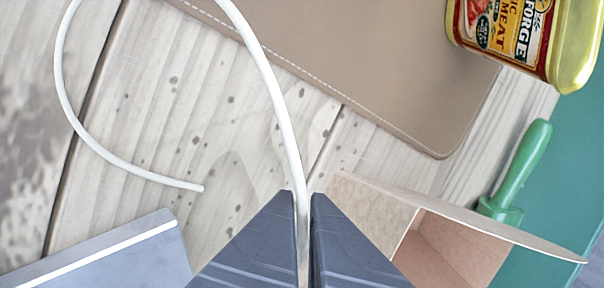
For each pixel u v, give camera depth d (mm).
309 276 137
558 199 423
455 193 387
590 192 400
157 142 217
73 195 202
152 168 221
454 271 346
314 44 239
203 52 212
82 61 181
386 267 122
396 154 320
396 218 238
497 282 451
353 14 245
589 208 397
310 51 239
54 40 170
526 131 387
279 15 221
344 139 285
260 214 137
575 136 421
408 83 291
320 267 120
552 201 427
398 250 321
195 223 248
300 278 317
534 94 404
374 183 276
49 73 174
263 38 221
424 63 292
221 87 225
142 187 222
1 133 171
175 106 215
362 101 274
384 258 126
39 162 186
